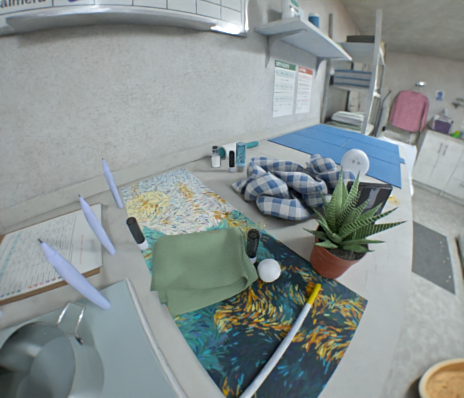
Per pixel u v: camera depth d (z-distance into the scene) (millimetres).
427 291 631
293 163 410
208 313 176
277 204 315
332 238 193
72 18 213
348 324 142
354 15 1150
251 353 131
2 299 110
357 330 133
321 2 807
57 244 238
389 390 271
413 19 815
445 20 592
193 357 127
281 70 772
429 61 1426
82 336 109
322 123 1295
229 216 349
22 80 214
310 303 173
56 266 98
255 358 125
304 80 944
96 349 102
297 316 165
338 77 1092
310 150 684
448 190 1400
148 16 306
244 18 519
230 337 149
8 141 228
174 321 165
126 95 400
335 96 1416
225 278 214
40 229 261
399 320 124
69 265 110
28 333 72
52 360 73
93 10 220
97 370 78
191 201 396
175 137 547
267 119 833
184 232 308
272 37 622
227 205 382
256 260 252
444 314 449
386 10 870
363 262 222
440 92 1446
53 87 270
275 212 309
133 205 375
